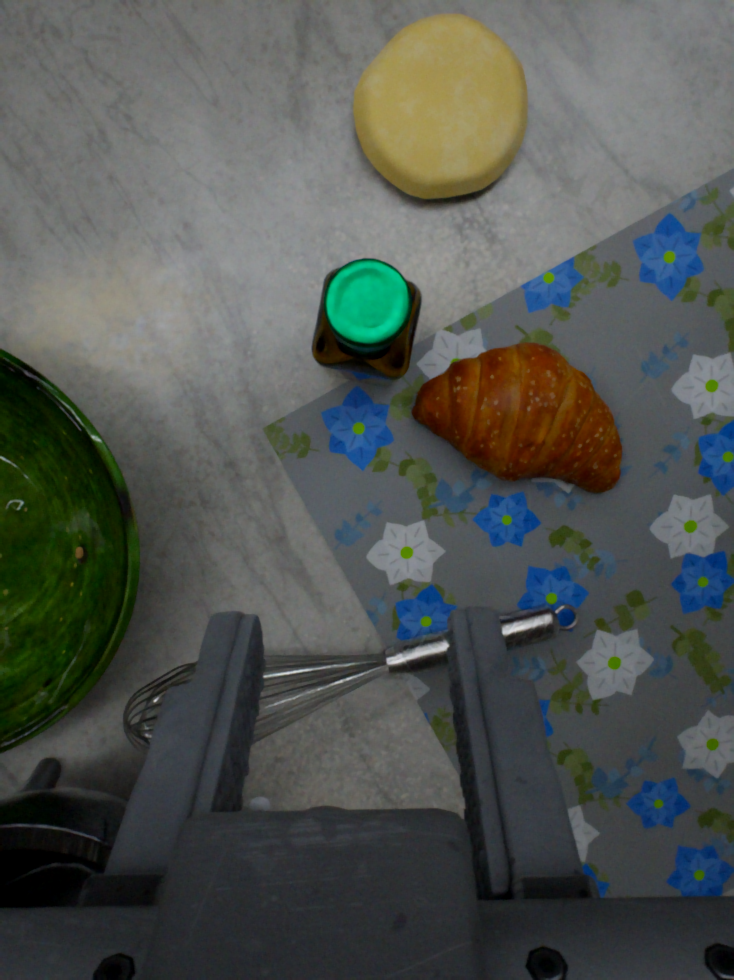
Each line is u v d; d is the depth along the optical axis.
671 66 0.514
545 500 0.540
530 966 0.094
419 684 0.551
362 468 0.533
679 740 0.563
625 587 0.549
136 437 0.527
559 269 0.524
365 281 0.345
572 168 0.519
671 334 0.531
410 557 0.541
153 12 0.498
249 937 0.075
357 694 0.552
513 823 0.126
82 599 0.486
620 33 0.511
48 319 0.516
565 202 0.521
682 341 0.532
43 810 0.386
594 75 0.513
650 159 0.520
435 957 0.073
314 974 0.072
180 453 0.529
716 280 0.529
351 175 0.514
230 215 0.513
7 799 0.408
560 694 0.556
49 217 0.509
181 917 0.077
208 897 0.079
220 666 0.163
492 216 0.520
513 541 0.543
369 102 0.485
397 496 0.536
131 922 0.100
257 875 0.081
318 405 0.528
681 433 0.539
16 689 0.478
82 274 0.514
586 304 0.527
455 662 0.171
